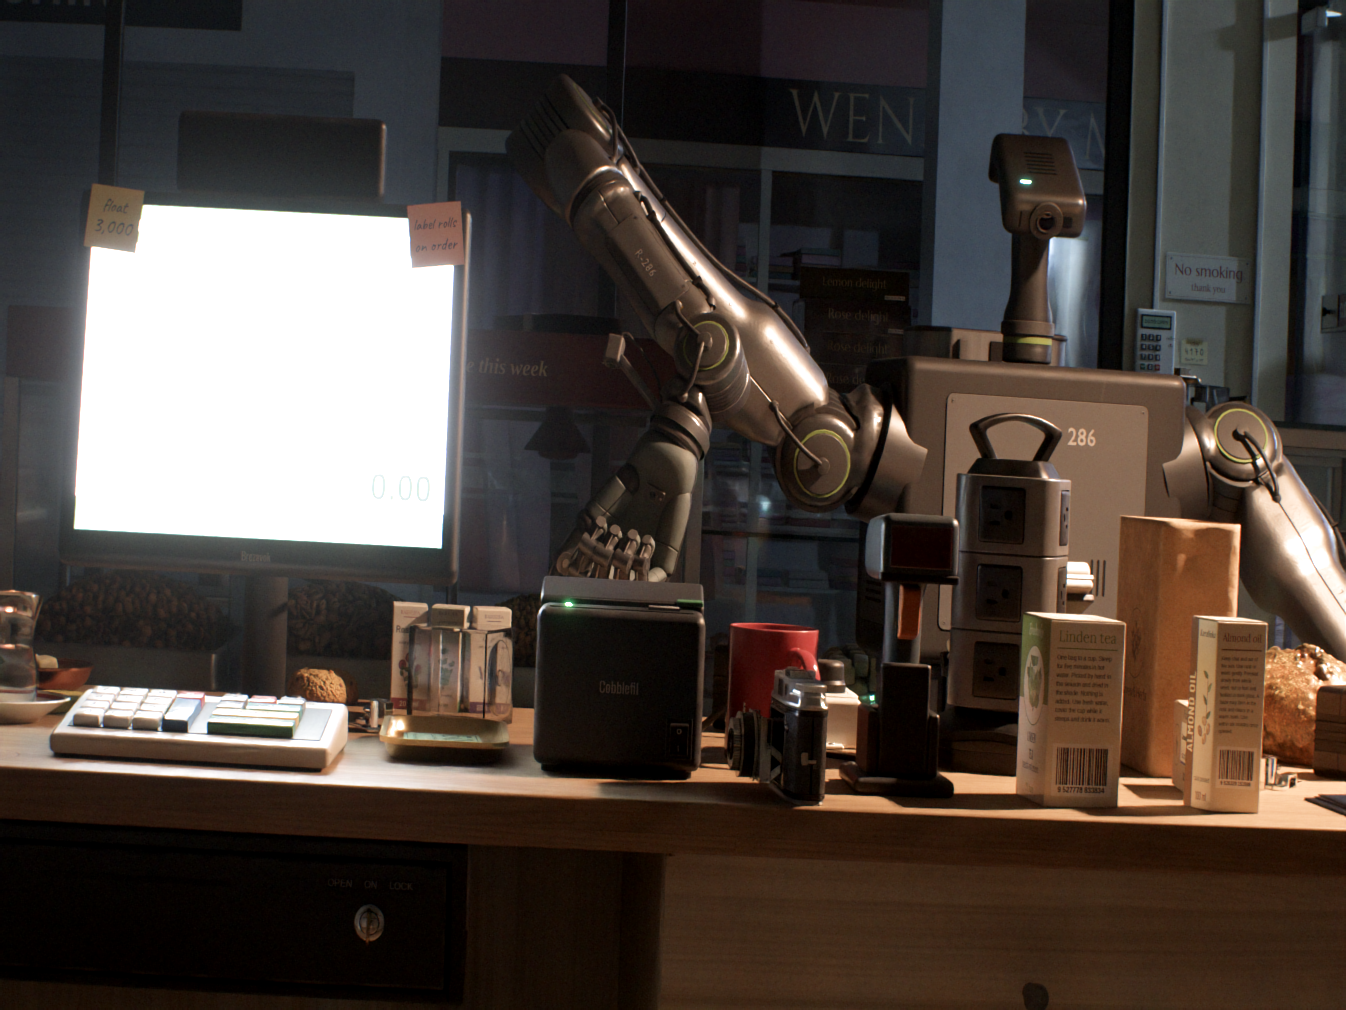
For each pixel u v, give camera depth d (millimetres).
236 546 2269
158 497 2269
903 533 2009
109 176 7062
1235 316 7292
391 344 2306
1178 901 2012
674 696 2075
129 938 1933
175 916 1935
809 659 2184
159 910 1934
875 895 1993
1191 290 7274
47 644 3620
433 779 1994
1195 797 2068
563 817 1948
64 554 2257
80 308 2288
